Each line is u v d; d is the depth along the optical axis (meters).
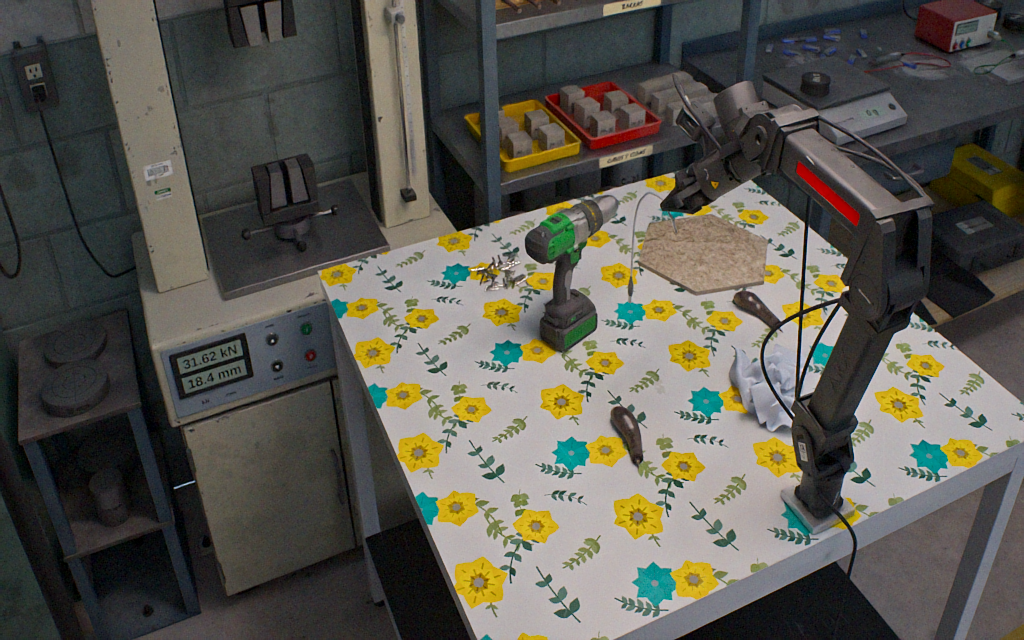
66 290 2.296
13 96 2.036
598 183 2.620
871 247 1.090
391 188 2.206
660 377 1.620
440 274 1.884
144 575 2.456
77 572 2.147
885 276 1.087
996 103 2.509
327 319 2.076
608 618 1.242
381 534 2.241
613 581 1.289
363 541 2.277
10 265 2.204
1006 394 1.557
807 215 1.261
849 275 1.136
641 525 1.365
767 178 3.190
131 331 2.425
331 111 2.393
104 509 2.148
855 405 1.263
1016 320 3.213
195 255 2.065
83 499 2.252
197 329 1.964
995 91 2.571
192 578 2.446
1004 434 1.482
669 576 1.292
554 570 1.306
